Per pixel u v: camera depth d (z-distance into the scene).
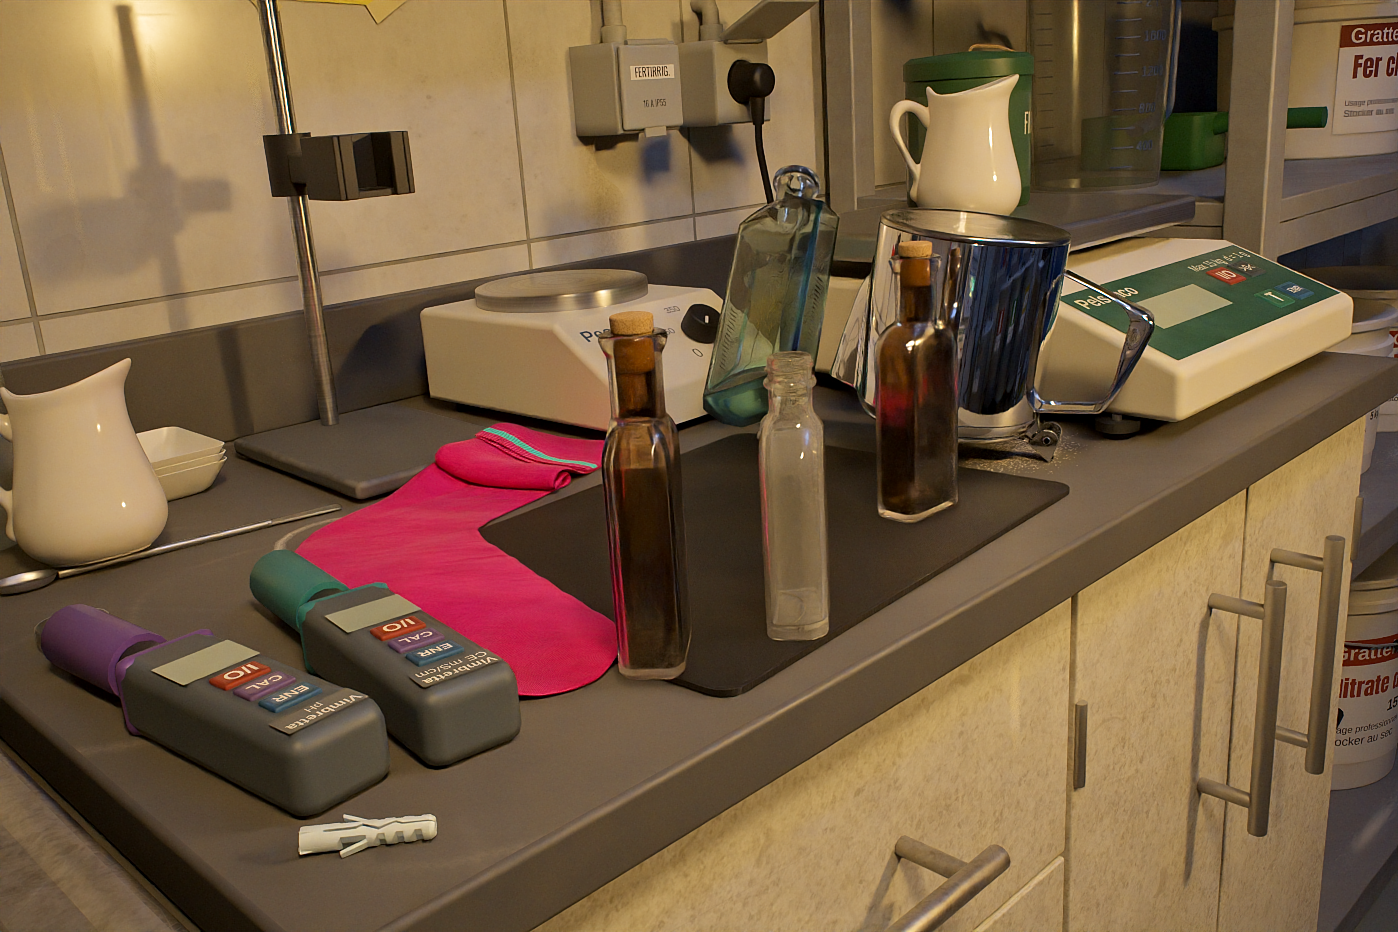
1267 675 0.748
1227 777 0.845
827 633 0.499
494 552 0.607
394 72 0.957
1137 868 0.755
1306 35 1.361
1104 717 0.687
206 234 0.875
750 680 0.463
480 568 0.587
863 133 1.280
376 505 0.701
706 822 0.429
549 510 0.671
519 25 1.030
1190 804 0.799
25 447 0.610
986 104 0.830
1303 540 0.870
